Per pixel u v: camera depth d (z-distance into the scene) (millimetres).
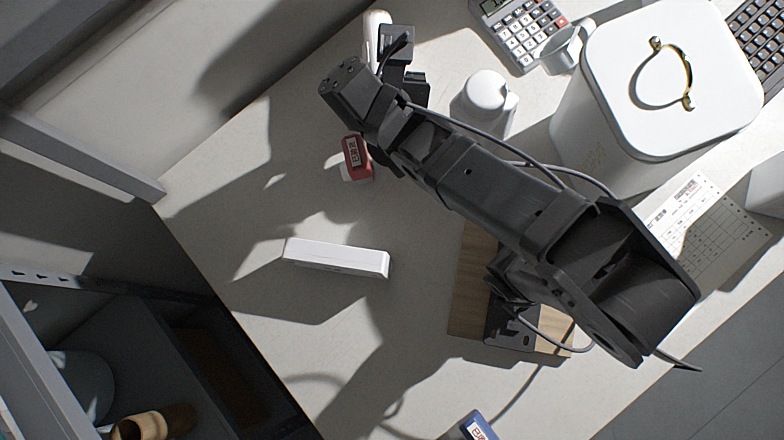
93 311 1205
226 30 798
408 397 828
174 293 1361
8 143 698
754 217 826
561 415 802
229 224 907
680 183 846
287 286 878
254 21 823
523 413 808
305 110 931
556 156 873
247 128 936
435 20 937
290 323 867
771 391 1508
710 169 845
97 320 1183
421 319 847
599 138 694
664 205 841
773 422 1494
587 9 913
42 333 1132
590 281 415
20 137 631
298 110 932
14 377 750
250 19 814
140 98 790
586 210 450
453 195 511
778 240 816
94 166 753
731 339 1542
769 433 1490
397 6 949
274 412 1514
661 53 635
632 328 422
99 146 812
